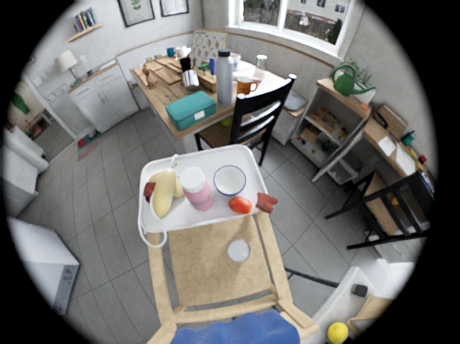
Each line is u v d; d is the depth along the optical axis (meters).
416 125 0.415
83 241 0.933
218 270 0.459
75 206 1.125
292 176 1.273
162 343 0.143
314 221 1.030
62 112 1.256
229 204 0.388
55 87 0.975
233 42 1.504
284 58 1.141
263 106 0.559
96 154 1.517
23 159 1.008
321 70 0.915
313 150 1.244
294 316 0.171
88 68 1.172
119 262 0.878
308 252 0.900
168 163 0.500
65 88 1.090
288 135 1.313
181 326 0.635
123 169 1.373
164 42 1.580
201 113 0.566
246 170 0.476
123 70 1.531
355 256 0.799
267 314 0.213
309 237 0.964
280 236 0.996
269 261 0.328
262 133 0.985
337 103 0.974
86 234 0.975
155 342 0.140
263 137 0.975
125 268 0.857
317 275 0.787
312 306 0.652
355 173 0.938
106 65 1.192
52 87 0.940
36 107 1.828
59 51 0.732
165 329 0.194
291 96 1.185
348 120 0.960
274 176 1.281
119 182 1.289
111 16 0.874
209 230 0.545
